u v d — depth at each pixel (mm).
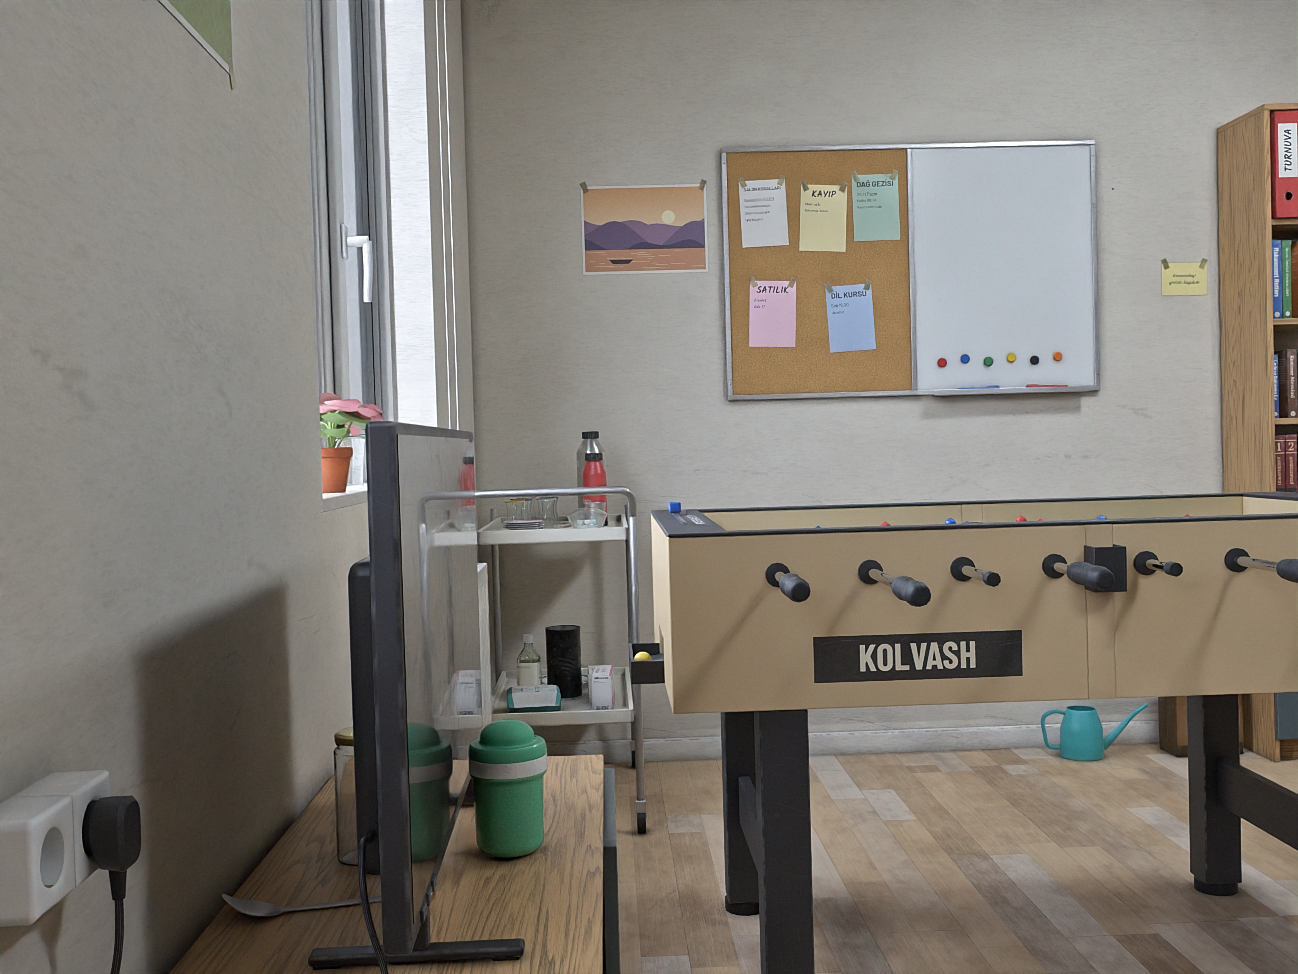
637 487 4076
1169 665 2075
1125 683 2073
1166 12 4096
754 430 4084
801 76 4063
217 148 1394
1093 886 2847
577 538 3326
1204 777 2762
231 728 1382
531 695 3408
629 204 4053
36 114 945
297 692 1676
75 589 989
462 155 3938
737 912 2735
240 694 1419
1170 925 2610
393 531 1014
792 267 4062
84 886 989
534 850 1420
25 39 930
